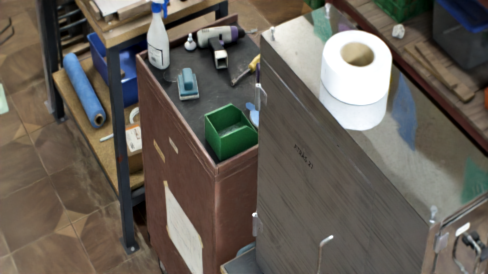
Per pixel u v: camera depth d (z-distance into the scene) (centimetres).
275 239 212.4
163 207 287.0
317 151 180.0
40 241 333.9
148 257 328.6
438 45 388.2
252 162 241.9
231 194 243.3
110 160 331.5
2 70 409.9
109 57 282.1
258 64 261.4
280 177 200.0
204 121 251.2
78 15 400.4
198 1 291.1
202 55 273.4
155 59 267.0
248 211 251.4
